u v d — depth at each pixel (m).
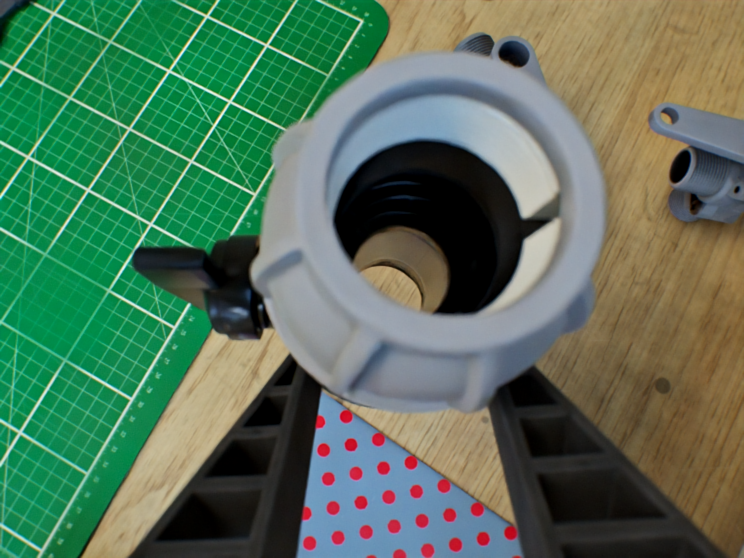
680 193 0.314
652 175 0.332
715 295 0.317
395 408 0.098
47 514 0.284
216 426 0.297
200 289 0.125
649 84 0.345
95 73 0.337
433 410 0.098
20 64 0.337
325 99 0.335
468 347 0.061
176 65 0.339
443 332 0.061
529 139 0.072
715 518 0.292
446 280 0.128
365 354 0.067
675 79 0.346
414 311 0.062
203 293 0.131
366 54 0.342
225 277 0.127
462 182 0.098
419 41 0.348
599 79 0.345
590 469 0.080
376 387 0.078
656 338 0.311
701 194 0.284
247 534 0.094
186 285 0.120
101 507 0.285
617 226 0.325
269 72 0.339
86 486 0.287
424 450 0.297
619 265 0.320
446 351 0.061
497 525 0.288
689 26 0.354
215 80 0.337
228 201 0.321
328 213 0.064
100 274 0.311
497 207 0.093
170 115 0.332
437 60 0.068
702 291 0.317
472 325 0.061
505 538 0.286
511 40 0.254
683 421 0.302
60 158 0.325
